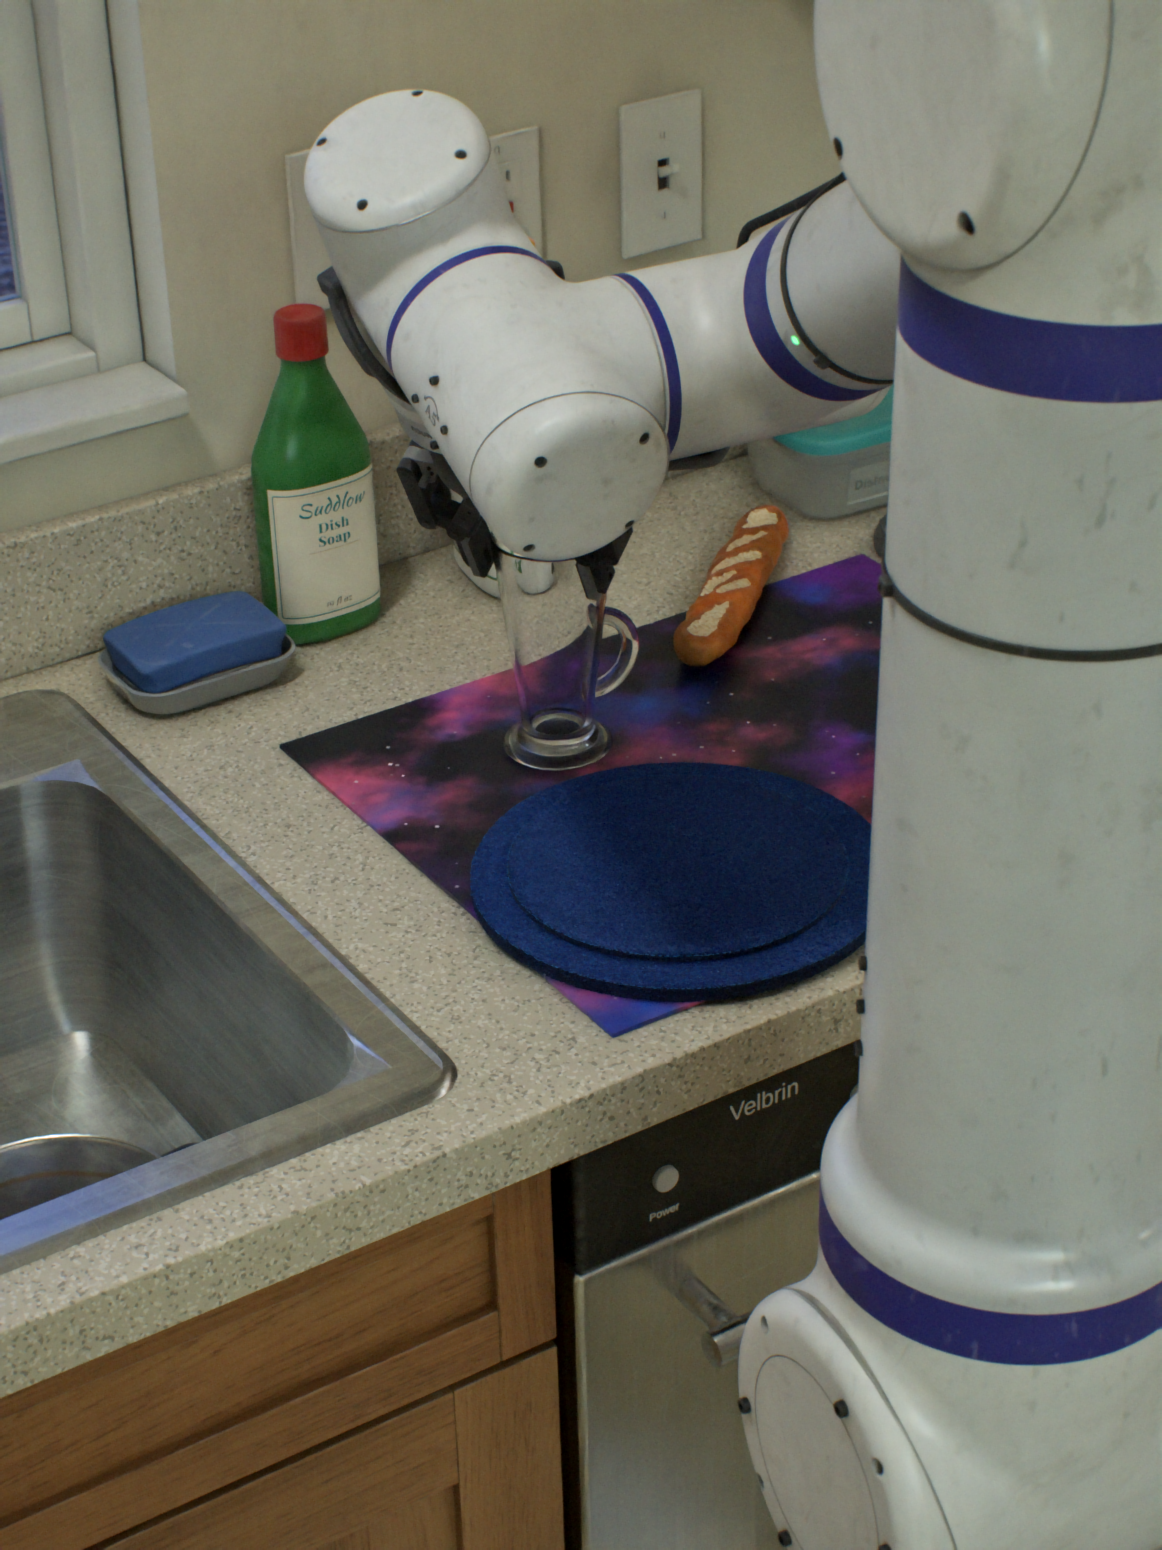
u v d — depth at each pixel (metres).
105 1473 1.511
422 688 1.921
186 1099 1.832
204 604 1.945
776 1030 1.584
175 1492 1.534
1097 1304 1.121
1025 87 0.849
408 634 1.989
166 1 1.826
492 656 1.956
